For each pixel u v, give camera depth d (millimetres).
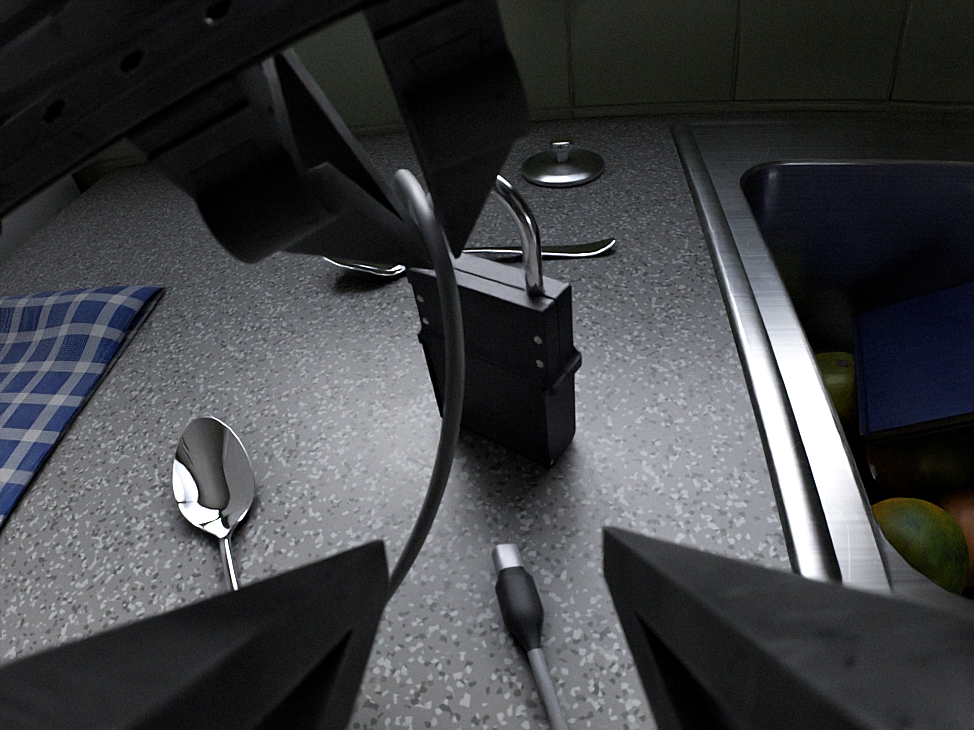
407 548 185
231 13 75
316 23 79
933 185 437
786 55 497
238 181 98
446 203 133
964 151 435
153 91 79
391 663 206
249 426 306
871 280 501
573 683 194
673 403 281
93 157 87
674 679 73
